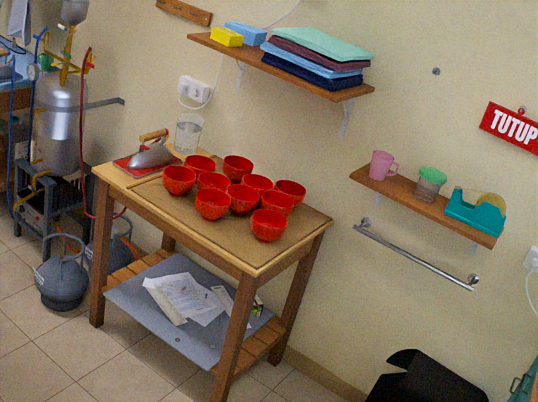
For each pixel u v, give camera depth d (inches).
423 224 80.92
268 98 87.61
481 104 72.08
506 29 67.71
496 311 79.00
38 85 92.33
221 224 76.29
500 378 81.54
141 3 94.95
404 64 75.62
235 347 77.34
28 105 105.03
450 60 72.41
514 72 68.80
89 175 106.02
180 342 84.69
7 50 96.32
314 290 93.74
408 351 86.75
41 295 94.48
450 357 84.78
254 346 89.62
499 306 78.56
